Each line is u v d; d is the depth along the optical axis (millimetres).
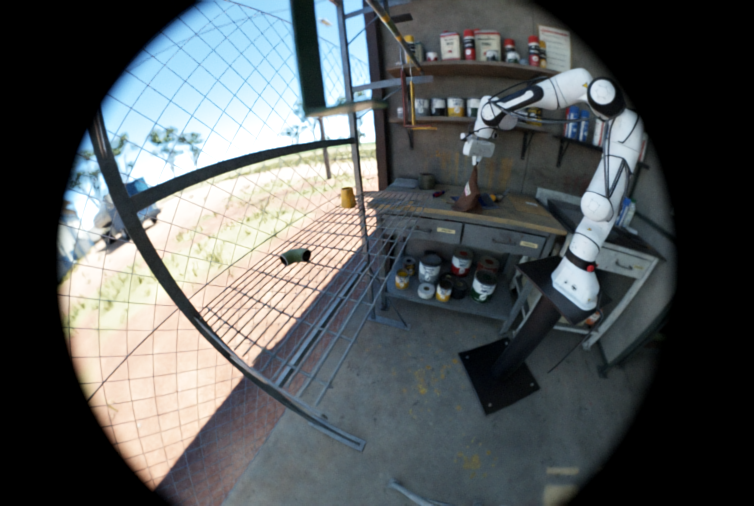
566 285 506
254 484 574
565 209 888
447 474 611
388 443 790
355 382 1105
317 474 661
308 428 871
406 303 1623
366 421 900
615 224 706
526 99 394
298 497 553
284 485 597
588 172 787
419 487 582
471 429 775
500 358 933
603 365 765
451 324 1389
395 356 1234
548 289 539
